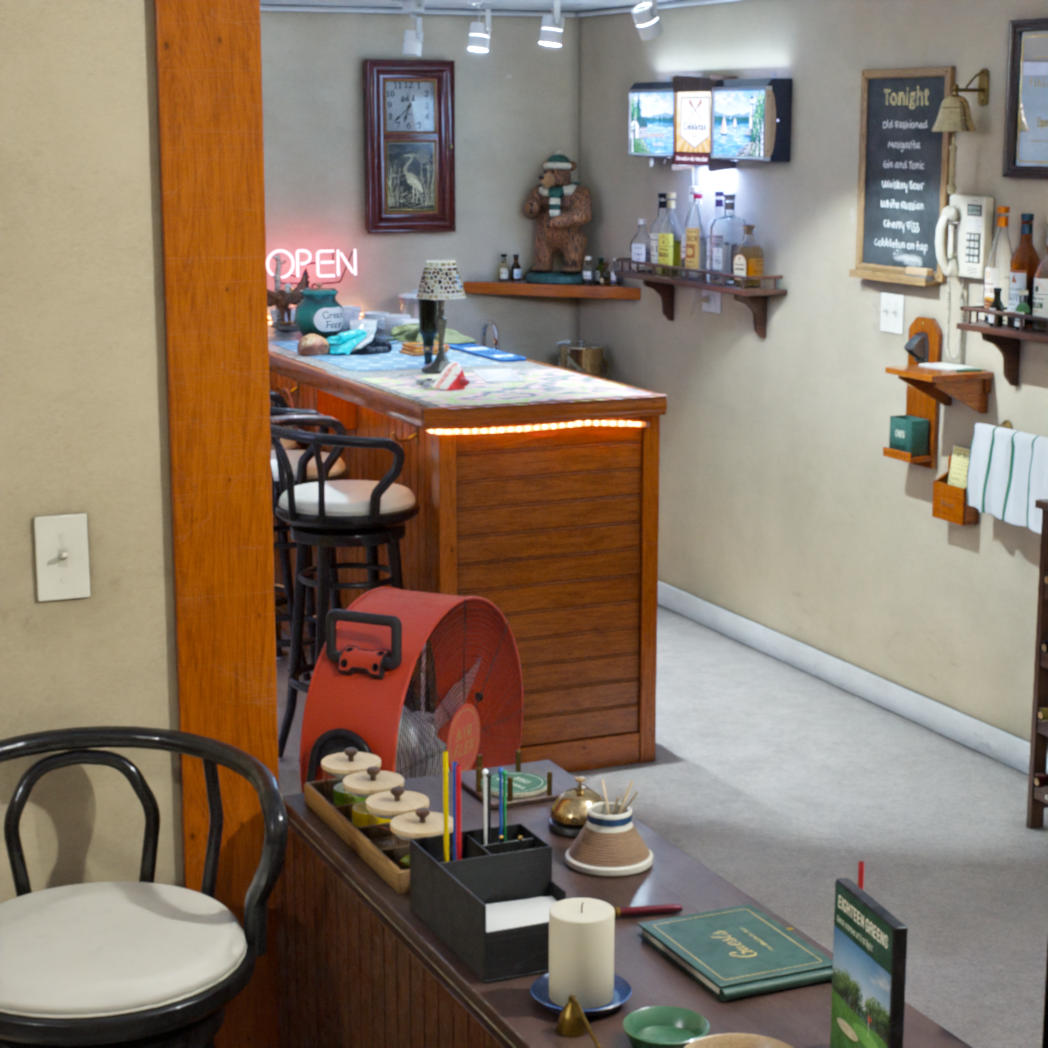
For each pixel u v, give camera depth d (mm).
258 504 2829
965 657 5970
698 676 6730
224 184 2729
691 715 6291
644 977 2280
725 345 7122
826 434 6567
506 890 2413
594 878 2577
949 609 6024
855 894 2012
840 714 6301
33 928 2556
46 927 2558
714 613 7320
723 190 7049
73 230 2675
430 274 6031
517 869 2414
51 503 2728
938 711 6093
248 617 2853
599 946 2173
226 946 2538
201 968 2481
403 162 7740
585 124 7998
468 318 8015
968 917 4702
